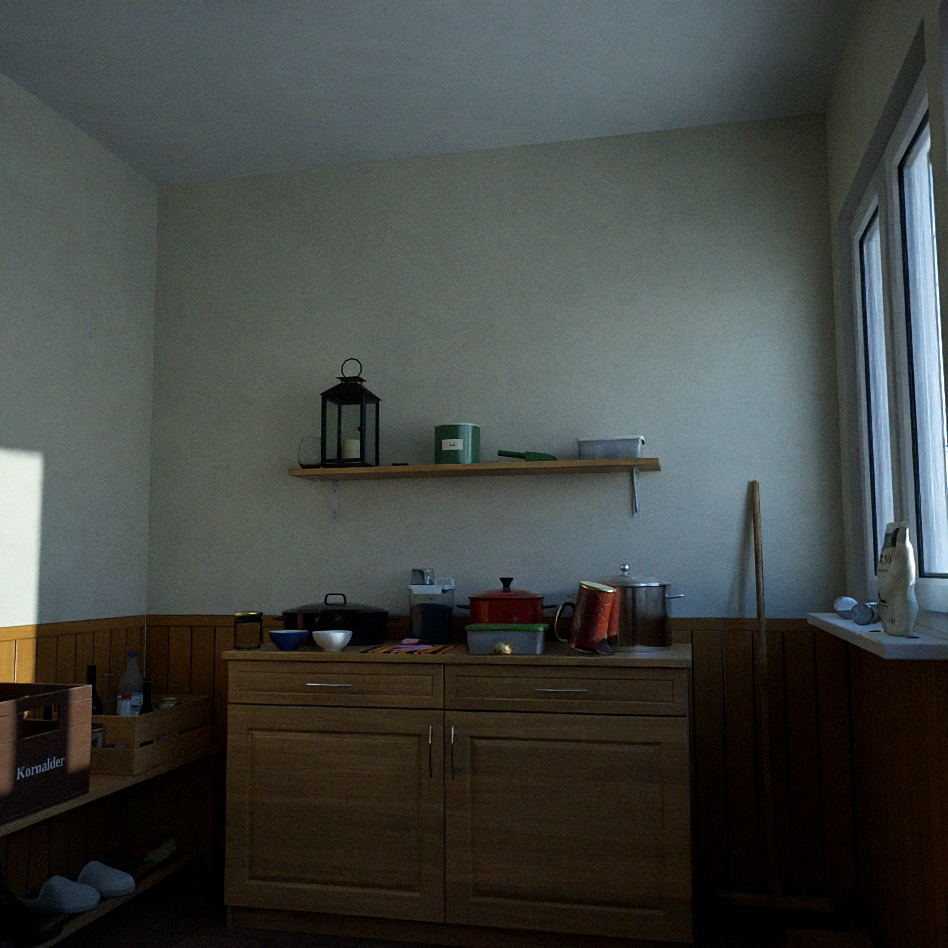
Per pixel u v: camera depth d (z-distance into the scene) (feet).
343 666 8.793
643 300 10.087
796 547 9.496
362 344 10.779
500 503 10.235
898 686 7.138
